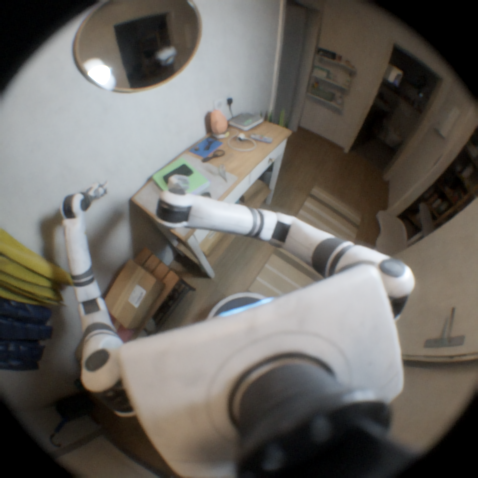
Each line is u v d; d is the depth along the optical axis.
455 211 0.960
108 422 0.751
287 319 0.124
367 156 2.065
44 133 0.200
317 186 1.734
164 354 0.114
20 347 0.205
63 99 0.183
